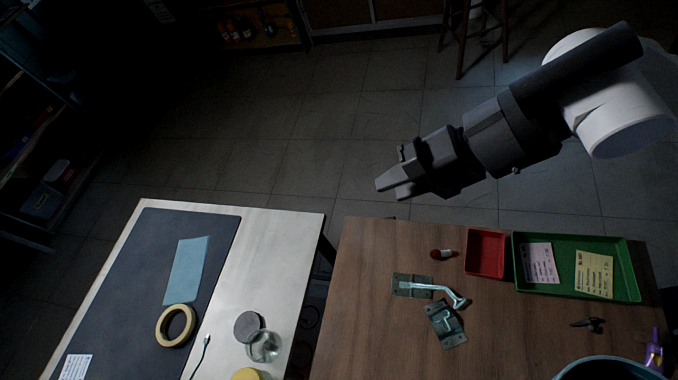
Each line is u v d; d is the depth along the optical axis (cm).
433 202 162.2
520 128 32.8
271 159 204.7
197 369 74.0
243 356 73.0
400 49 228.7
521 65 194.0
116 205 218.1
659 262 125.9
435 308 68.2
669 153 146.2
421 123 190.0
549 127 32.1
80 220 219.2
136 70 307.1
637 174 144.9
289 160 200.6
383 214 165.7
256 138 218.0
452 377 61.4
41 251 213.1
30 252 215.3
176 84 277.2
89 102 255.2
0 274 211.4
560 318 62.0
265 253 85.2
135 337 81.6
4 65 196.9
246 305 79.1
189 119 247.2
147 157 236.1
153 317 83.3
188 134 238.1
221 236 91.2
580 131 31.2
